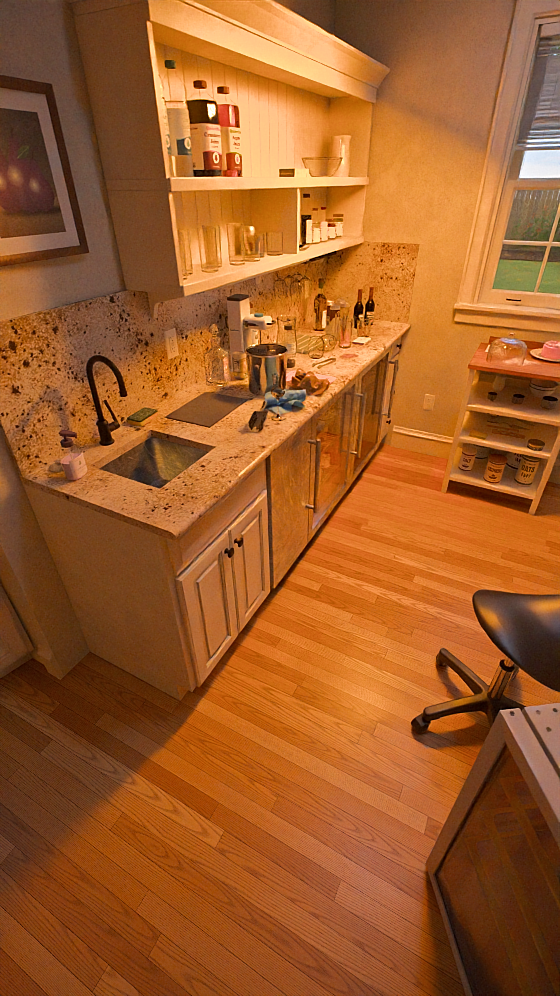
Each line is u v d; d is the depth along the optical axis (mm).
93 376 1529
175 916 1286
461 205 2566
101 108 1358
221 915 1287
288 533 2134
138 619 1616
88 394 1617
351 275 3019
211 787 1559
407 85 2410
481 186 2463
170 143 1455
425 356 3084
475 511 2839
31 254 1315
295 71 1779
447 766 1609
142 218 1482
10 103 1170
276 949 1230
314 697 1827
